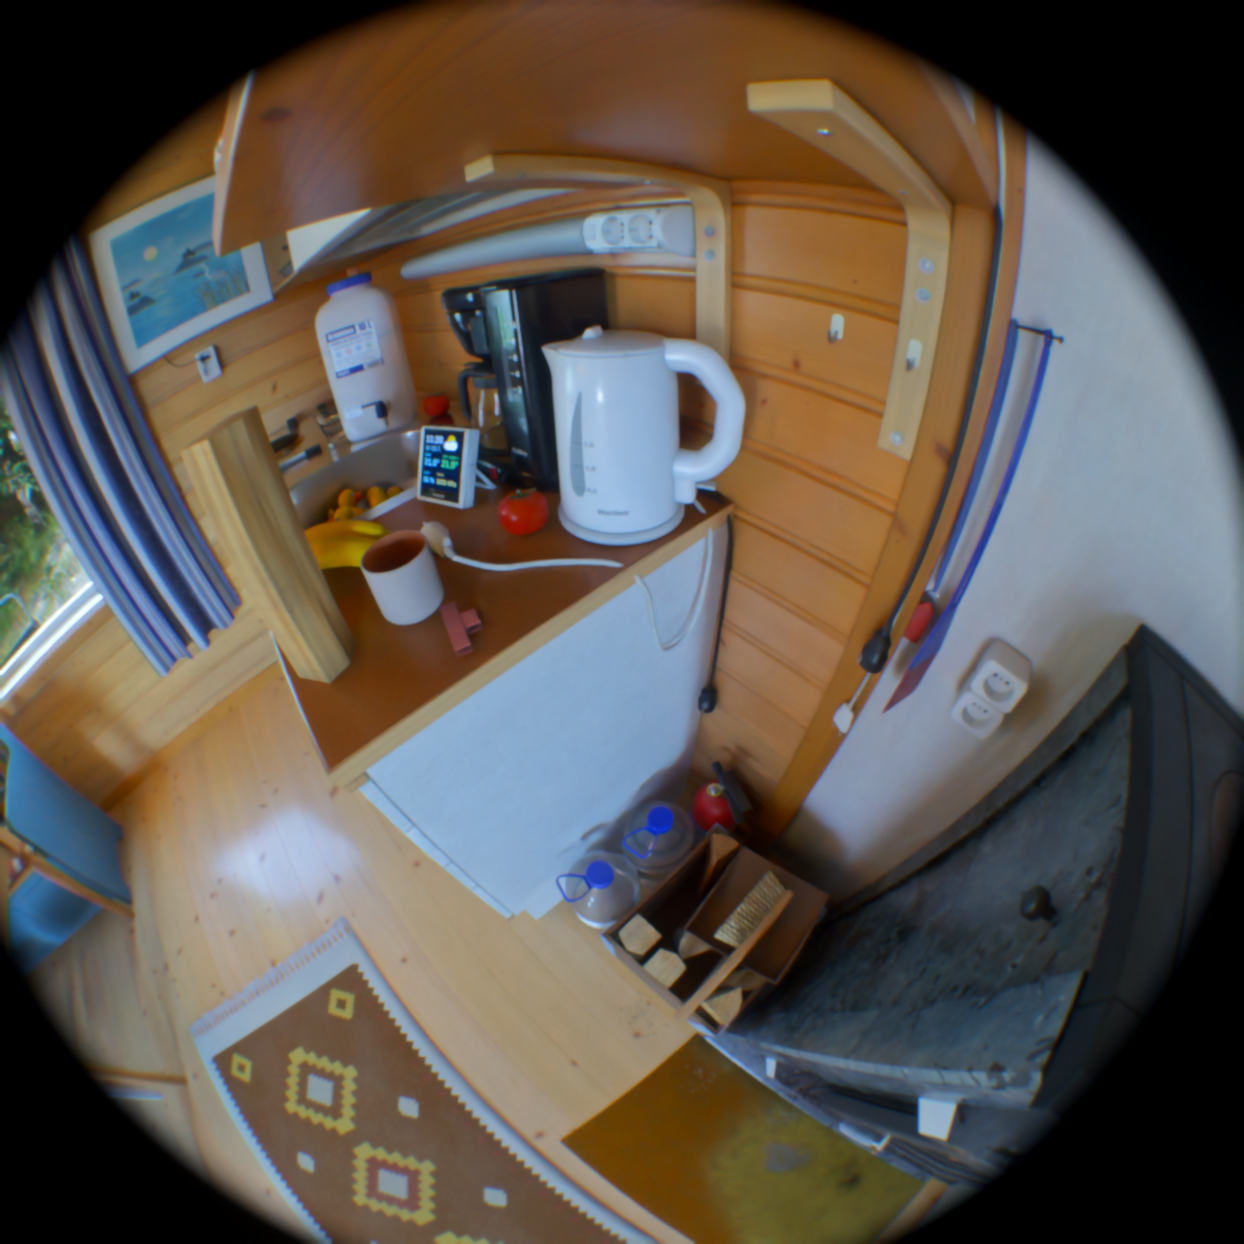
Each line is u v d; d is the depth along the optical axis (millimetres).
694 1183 543
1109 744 243
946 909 403
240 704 1603
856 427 443
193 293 746
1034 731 419
